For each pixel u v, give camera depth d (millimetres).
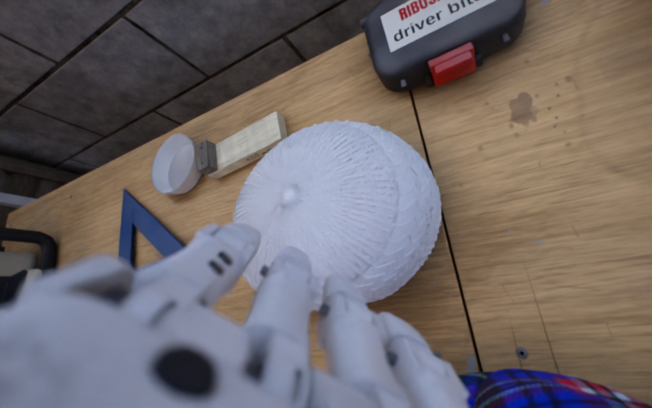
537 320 231
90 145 1037
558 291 229
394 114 326
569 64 259
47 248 585
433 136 301
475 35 264
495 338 241
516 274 244
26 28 620
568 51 262
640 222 217
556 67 263
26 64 701
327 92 375
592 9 261
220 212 415
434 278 271
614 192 227
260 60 769
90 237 557
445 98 303
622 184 226
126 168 552
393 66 293
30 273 465
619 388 203
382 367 62
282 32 698
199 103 895
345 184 211
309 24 688
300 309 67
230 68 783
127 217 504
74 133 961
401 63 289
